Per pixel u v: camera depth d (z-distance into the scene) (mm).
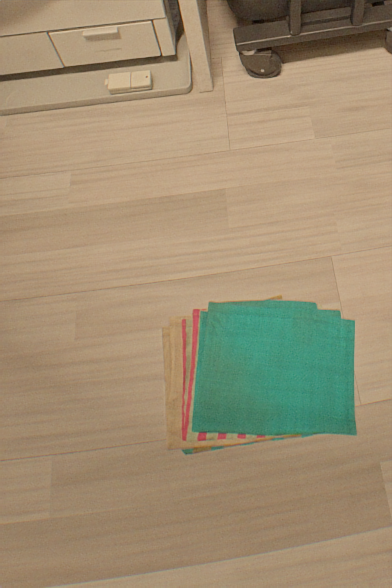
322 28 900
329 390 635
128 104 923
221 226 787
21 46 869
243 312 683
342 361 666
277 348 655
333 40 1026
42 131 883
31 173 833
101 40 889
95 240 767
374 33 1039
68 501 562
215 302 688
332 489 580
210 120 906
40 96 924
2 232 768
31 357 661
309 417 606
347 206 812
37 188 816
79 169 840
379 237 781
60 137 877
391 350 681
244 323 674
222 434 591
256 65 927
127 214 795
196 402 610
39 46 876
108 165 847
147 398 637
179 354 646
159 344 679
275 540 547
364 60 996
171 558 533
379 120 912
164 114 912
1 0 787
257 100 934
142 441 606
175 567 528
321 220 797
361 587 520
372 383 655
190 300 717
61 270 737
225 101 932
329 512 565
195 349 650
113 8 840
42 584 511
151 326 693
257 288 730
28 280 725
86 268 740
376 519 561
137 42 908
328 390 635
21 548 530
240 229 785
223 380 630
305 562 534
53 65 916
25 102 915
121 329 689
